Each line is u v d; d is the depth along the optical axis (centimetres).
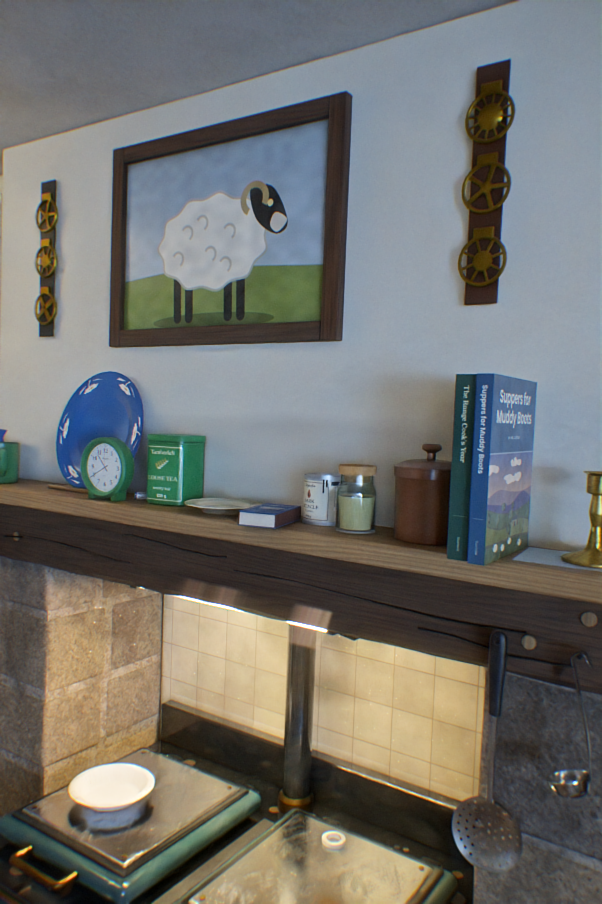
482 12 110.4
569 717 105.9
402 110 118.1
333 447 127.0
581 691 105.0
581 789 95.3
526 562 94.6
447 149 113.9
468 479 93.3
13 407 178.6
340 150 122.2
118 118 155.4
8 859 147.8
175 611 203.2
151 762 175.8
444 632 111.8
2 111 156.1
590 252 102.4
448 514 103.9
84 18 117.5
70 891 138.8
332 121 122.9
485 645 108.3
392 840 159.2
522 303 107.9
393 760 165.7
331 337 124.0
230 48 125.1
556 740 107.0
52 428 170.3
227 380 140.1
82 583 181.1
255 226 134.1
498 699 103.4
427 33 115.4
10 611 181.9
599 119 101.4
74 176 163.8
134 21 117.8
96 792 161.2
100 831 146.6
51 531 165.0
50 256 167.3
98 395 159.6
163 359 149.6
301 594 126.6
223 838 157.5
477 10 110.9
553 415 105.7
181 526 126.1
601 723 103.5
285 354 132.3
